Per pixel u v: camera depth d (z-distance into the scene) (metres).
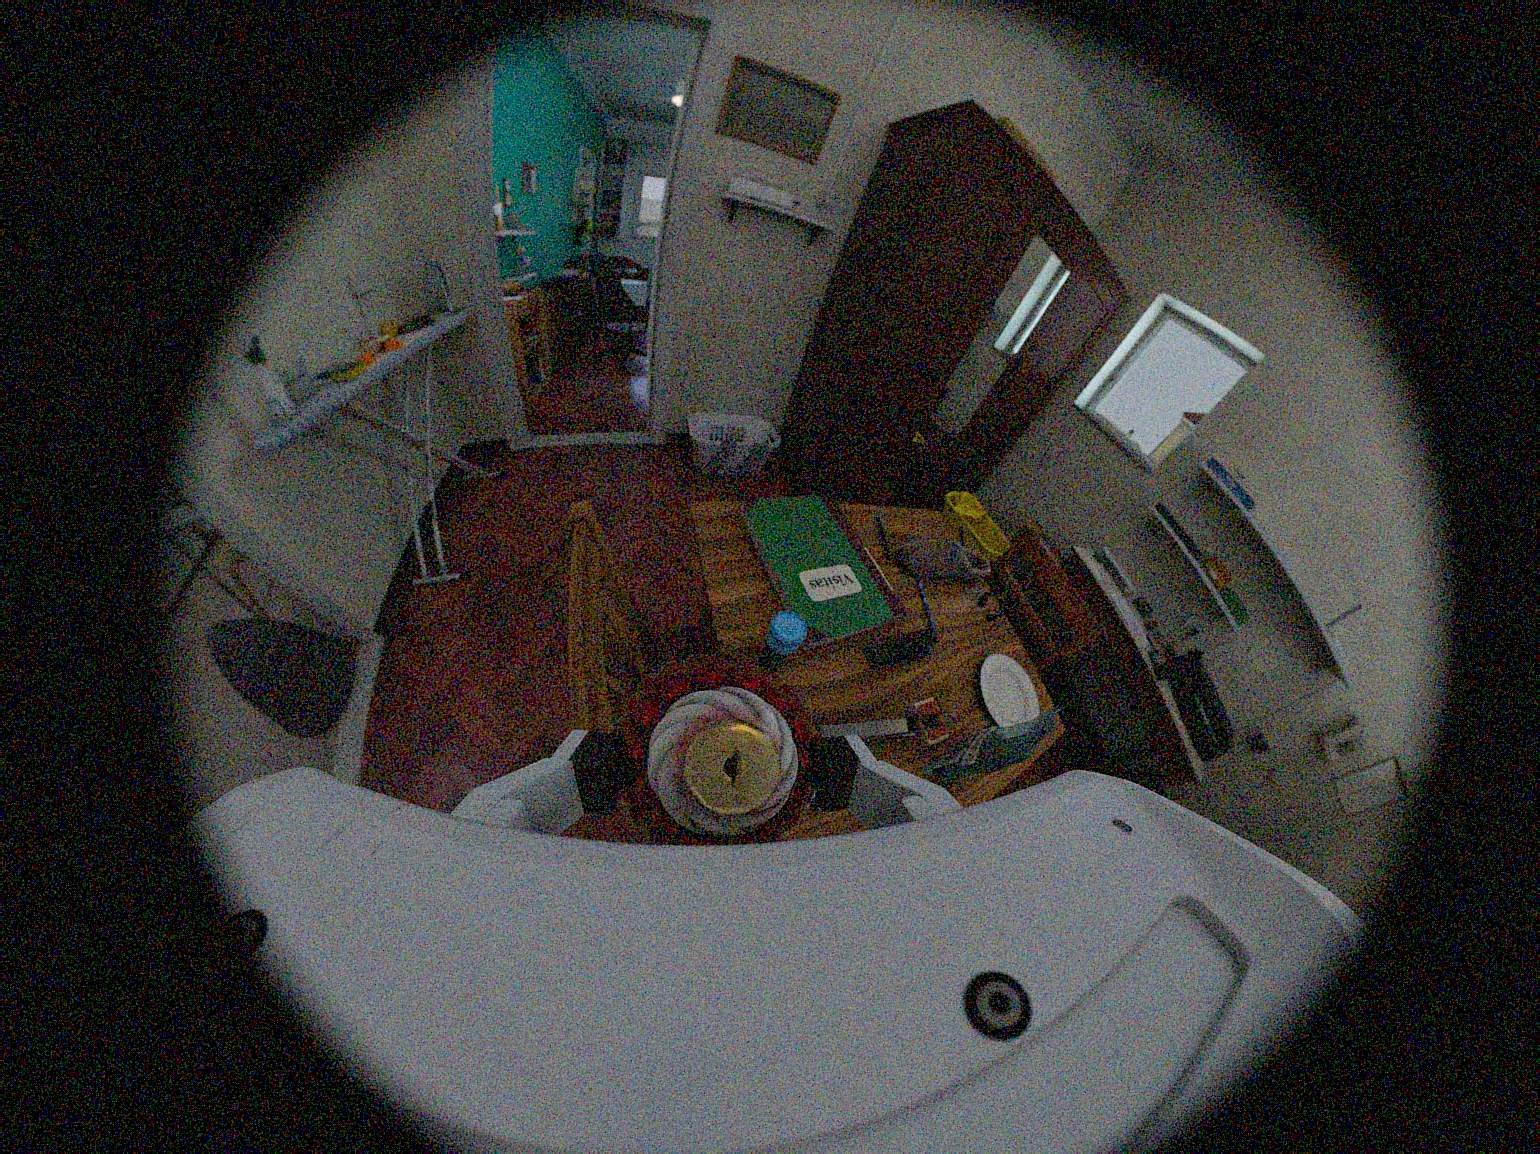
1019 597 0.854
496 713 0.825
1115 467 1.371
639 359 2.518
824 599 0.543
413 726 0.666
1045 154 0.560
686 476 1.732
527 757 0.802
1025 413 1.661
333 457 0.430
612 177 1.936
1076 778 0.059
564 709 0.929
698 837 0.063
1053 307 1.010
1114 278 0.810
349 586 0.562
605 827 0.788
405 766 0.593
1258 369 0.513
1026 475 1.946
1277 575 0.659
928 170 0.546
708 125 0.488
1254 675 0.770
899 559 0.693
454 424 1.123
